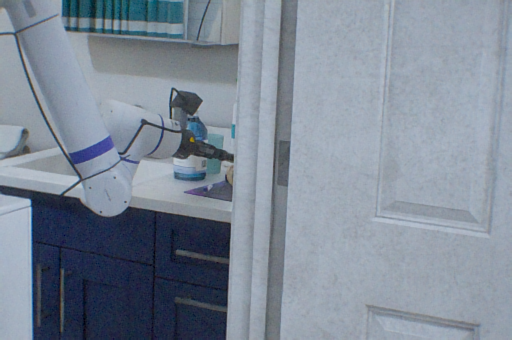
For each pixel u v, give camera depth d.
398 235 1.862
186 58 2.970
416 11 1.779
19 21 2.078
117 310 2.581
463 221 1.812
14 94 3.263
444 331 1.859
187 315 2.492
